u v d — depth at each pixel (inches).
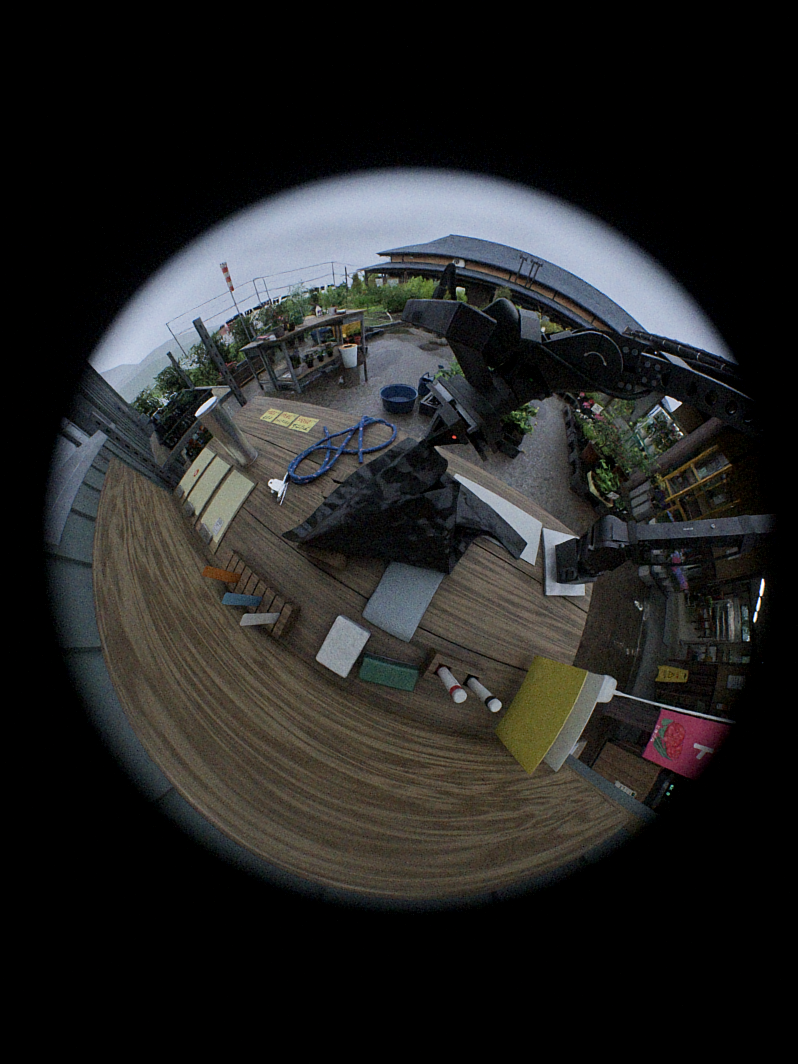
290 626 11.44
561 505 58.83
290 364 50.03
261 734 3.34
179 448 13.53
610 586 51.23
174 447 12.78
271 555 13.06
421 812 2.46
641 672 38.38
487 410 5.90
